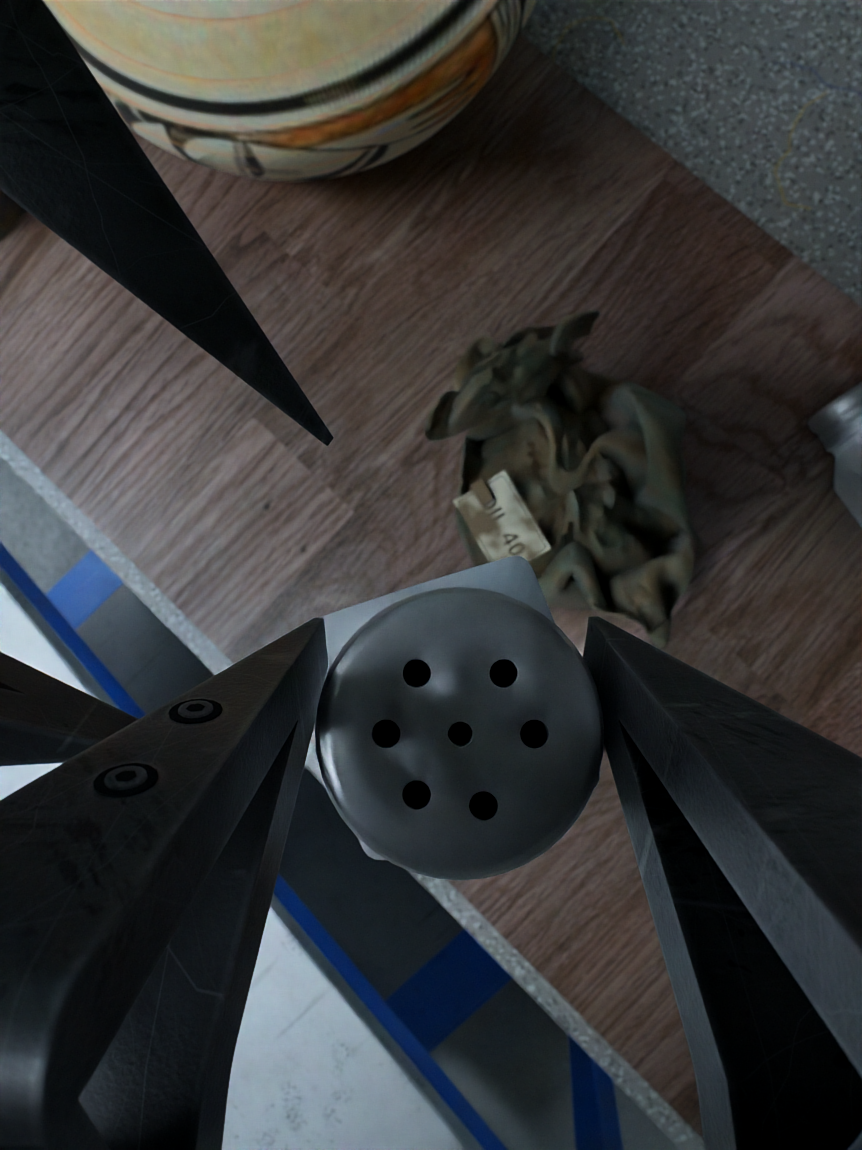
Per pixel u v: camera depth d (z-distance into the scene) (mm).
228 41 345
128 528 500
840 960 59
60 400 510
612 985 447
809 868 65
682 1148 441
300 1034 497
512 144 478
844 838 69
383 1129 487
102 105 87
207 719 90
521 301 472
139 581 500
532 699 108
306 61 347
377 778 107
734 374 454
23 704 111
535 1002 1334
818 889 63
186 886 74
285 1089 496
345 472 482
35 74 84
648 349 461
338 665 109
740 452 451
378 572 476
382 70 352
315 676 121
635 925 446
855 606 439
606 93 475
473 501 403
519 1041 1335
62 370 511
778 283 453
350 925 1062
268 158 383
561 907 452
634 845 107
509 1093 1333
